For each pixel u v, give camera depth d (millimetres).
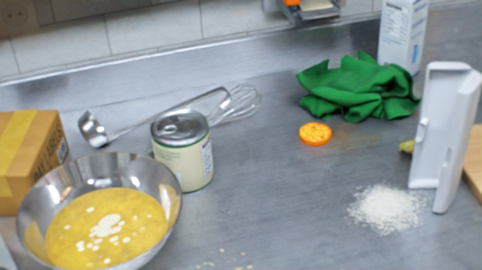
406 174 1019
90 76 1201
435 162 968
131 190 956
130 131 1168
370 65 1190
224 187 1021
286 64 1306
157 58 1216
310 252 891
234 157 1085
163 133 963
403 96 1143
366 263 866
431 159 965
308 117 1171
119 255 844
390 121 1145
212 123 1134
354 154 1071
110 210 921
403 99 1158
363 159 1058
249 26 1259
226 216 964
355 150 1080
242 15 1239
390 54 1229
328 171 1038
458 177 918
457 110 808
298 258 883
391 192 984
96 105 1246
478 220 918
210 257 895
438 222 922
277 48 1275
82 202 939
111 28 1181
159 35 1218
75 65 1209
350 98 1106
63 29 1154
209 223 954
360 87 1124
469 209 939
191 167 971
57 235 882
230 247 910
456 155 855
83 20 1154
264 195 999
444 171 880
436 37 1364
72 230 889
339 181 1016
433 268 848
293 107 1201
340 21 1284
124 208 923
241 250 903
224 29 1248
